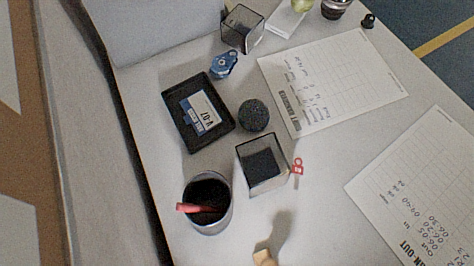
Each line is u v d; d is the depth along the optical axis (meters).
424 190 0.619
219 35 0.863
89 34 0.819
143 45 0.772
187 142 0.674
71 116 0.385
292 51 0.829
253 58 0.817
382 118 0.716
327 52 0.828
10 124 0.199
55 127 0.257
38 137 0.232
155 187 0.620
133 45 0.755
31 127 0.227
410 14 1.883
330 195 0.614
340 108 0.728
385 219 0.587
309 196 0.613
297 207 0.600
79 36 0.661
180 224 0.581
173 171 0.639
